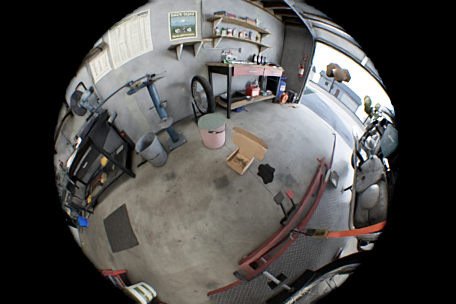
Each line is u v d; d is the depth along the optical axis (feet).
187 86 4.115
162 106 2.701
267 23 1.952
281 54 4.905
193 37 2.059
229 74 3.211
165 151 3.789
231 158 3.653
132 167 3.515
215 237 2.278
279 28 2.320
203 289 0.989
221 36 2.191
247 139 3.084
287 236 1.772
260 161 3.751
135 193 2.835
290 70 5.585
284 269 0.691
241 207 2.821
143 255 1.412
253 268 1.582
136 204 2.585
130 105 2.753
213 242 2.181
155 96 2.335
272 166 3.619
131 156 3.887
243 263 1.540
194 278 1.290
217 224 2.520
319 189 2.424
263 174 3.442
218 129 3.288
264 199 2.934
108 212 1.931
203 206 2.832
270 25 2.111
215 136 3.500
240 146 3.590
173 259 1.655
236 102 5.151
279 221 2.466
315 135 4.798
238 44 3.284
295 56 4.137
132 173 3.089
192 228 2.405
